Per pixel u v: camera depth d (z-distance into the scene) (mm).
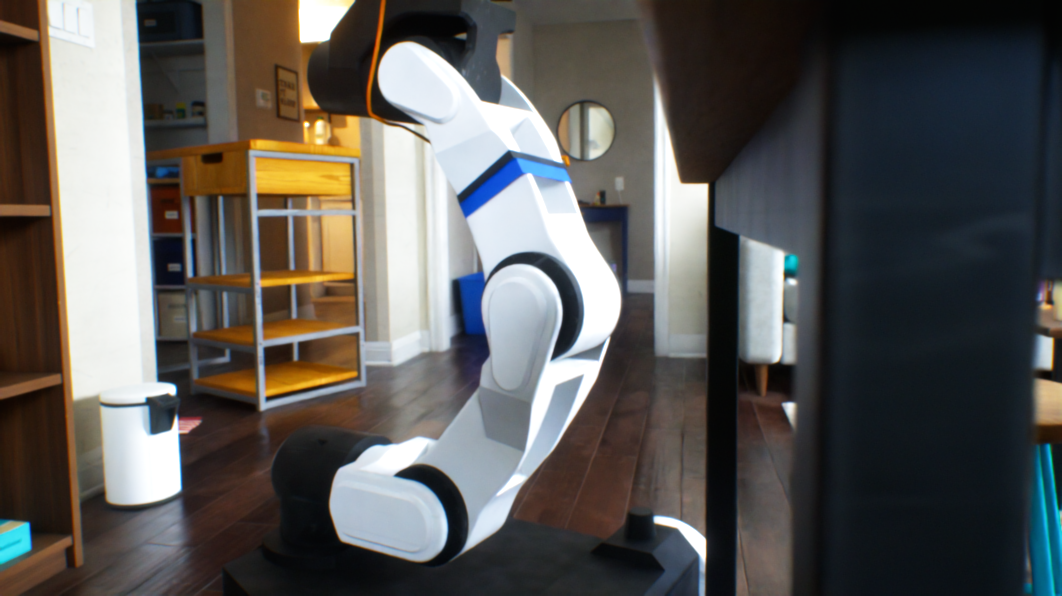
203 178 2913
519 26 6411
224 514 1822
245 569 1159
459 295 4748
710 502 888
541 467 2132
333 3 6195
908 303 127
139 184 2149
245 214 4567
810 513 140
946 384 127
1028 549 129
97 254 1997
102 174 2013
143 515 1823
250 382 3003
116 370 2065
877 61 125
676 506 1832
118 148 2069
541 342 916
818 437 134
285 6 5013
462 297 4556
